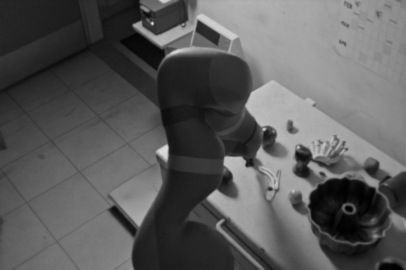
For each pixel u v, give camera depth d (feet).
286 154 6.620
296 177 6.357
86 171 10.327
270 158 6.581
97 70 12.516
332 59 6.863
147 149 10.689
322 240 5.527
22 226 9.465
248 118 5.022
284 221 5.920
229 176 6.168
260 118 7.084
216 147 4.174
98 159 10.538
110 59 12.787
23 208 9.744
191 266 4.053
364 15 6.140
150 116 11.361
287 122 6.859
